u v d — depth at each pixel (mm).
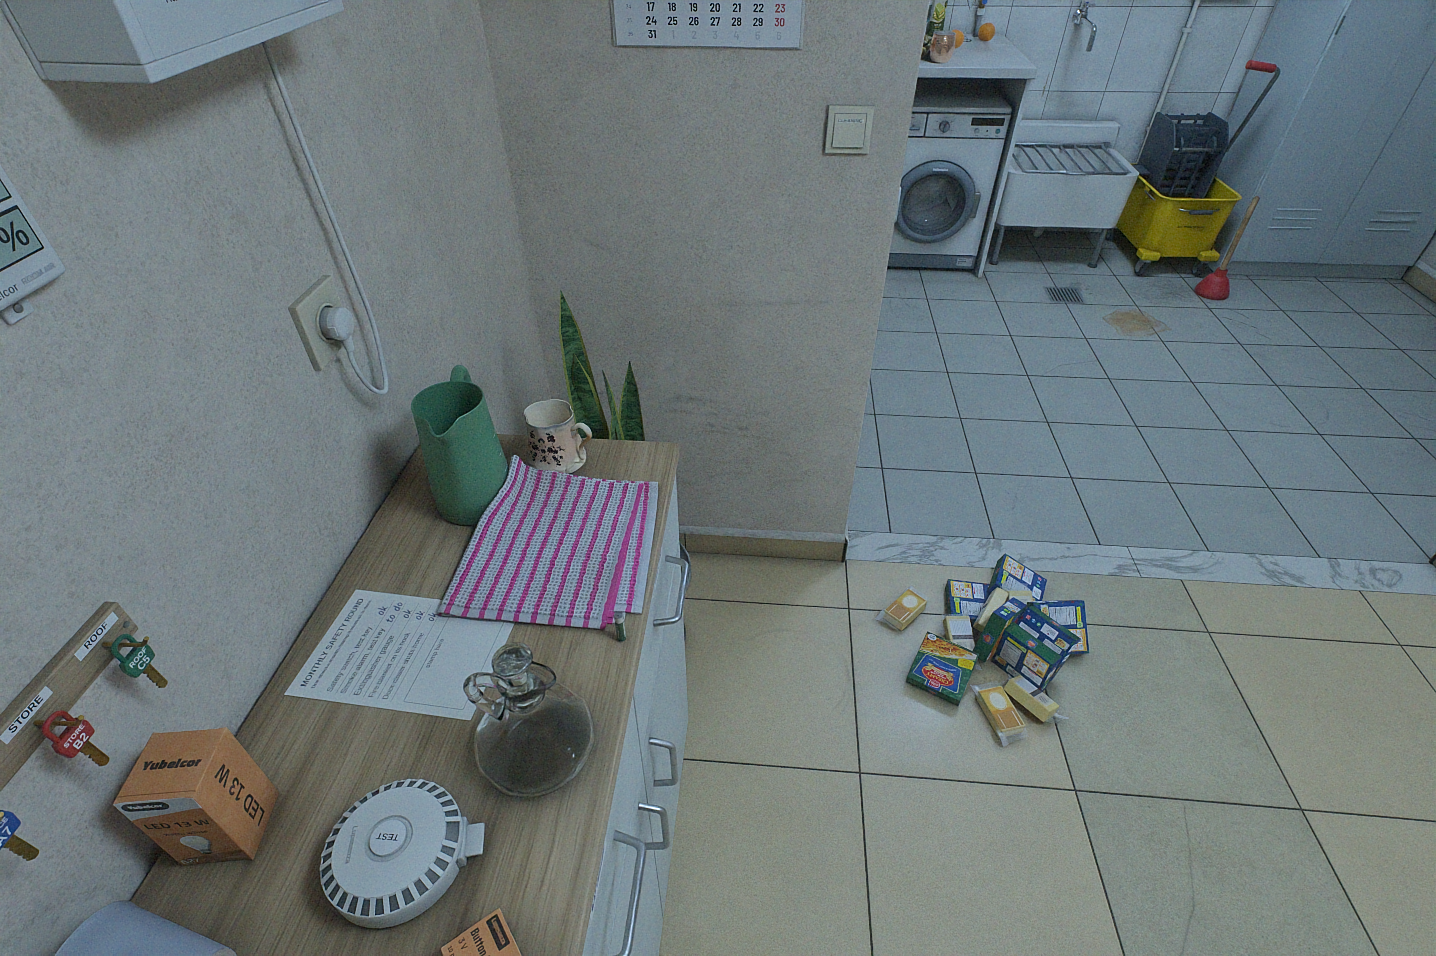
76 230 576
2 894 548
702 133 1390
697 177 1444
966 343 3008
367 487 1009
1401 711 1744
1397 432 2550
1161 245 3356
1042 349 2970
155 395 656
